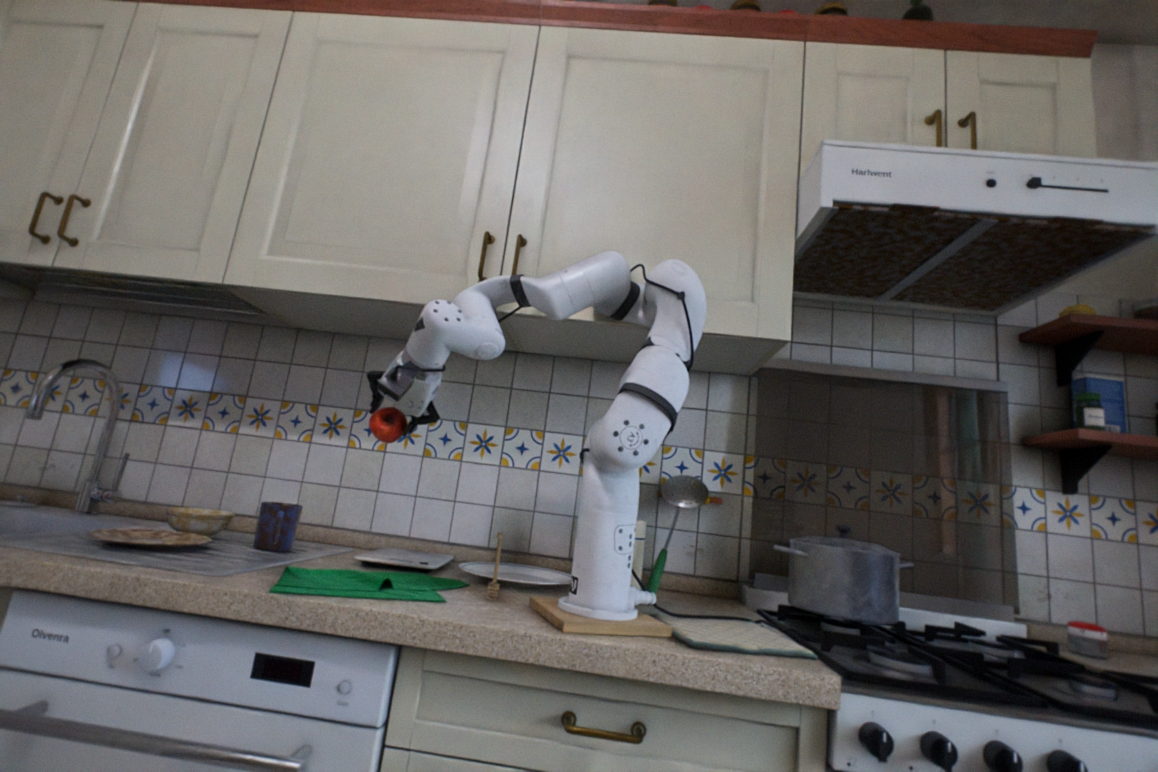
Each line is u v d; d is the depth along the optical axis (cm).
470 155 127.3
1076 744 74.0
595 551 88.9
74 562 86.1
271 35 136.9
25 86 137.9
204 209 128.7
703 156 123.9
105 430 140.3
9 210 130.9
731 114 125.7
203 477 148.3
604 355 143.7
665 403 86.5
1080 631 117.8
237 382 153.3
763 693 75.1
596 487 91.8
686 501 129.5
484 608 89.9
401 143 128.8
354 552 133.3
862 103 124.5
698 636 83.3
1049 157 104.8
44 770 80.7
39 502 148.3
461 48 133.5
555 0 131.6
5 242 129.0
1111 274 146.9
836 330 147.1
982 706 75.2
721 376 146.3
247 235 126.0
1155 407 130.2
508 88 130.1
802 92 126.7
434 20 135.2
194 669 82.0
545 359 149.9
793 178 121.5
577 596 88.7
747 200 121.5
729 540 137.8
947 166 105.5
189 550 110.3
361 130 130.1
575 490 142.3
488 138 128.6
